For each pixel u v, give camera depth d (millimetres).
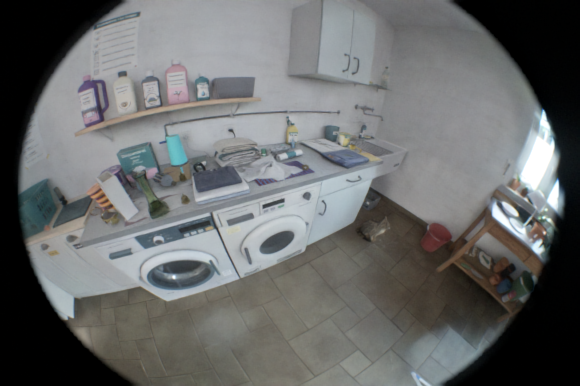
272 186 792
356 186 1233
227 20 596
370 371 531
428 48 929
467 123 998
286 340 785
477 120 898
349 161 1020
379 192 2221
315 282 1191
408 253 1404
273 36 790
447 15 418
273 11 653
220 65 784
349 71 889
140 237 546
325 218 1268
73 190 621
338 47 743
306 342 773
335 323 890
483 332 446
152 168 788
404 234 1633
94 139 601
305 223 1114
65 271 447
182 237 669
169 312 831
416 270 1222
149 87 566
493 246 939
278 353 699
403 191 1886
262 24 700
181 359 543
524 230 515
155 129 815
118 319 624
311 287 1152
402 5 586
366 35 744
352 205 1396
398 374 454
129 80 477
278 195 836
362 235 1604
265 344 751
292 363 637
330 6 527
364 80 991
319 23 609
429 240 1351
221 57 753
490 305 650
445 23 556
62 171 518
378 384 422
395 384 383
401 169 1830
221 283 1083
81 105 376
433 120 1294
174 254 665
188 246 722
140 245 565
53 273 367
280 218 925
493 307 611
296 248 1311
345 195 1220
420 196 1695
